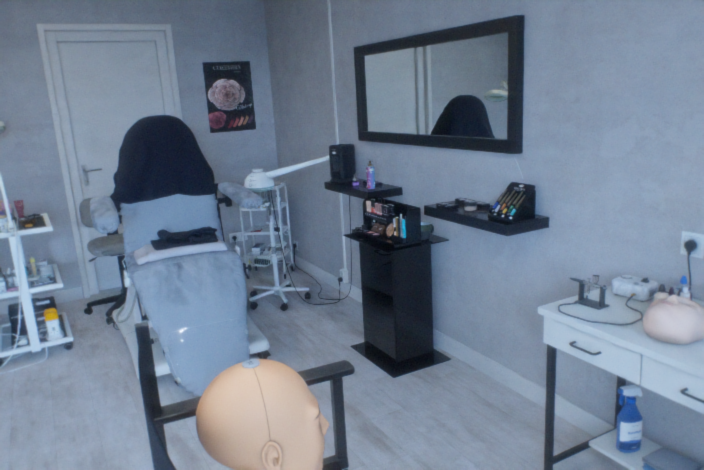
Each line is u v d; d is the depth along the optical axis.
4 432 2.888
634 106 2.158
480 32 2.747
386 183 3.800
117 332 4.083
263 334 3.903
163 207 3.739
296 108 4.874
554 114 2.492
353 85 3.969
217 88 5.065
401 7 3.337
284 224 5.572
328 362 3.440
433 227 3.265
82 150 4.745
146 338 1.074
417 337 3.324
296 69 4.745
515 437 2.606
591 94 2.313
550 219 2.609
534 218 2.568
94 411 3.038
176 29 4.821
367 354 3.502
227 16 4.996
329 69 4.239
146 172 3.663
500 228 2.539
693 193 2.016
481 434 2.643
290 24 4.704
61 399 3.184
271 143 5.397
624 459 2.166
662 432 2.281
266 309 4.361
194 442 2.710
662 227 2.139
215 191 3.892
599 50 2.249
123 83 4.798
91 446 2.726
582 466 2.384
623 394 2.154
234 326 3.227
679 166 2.044
